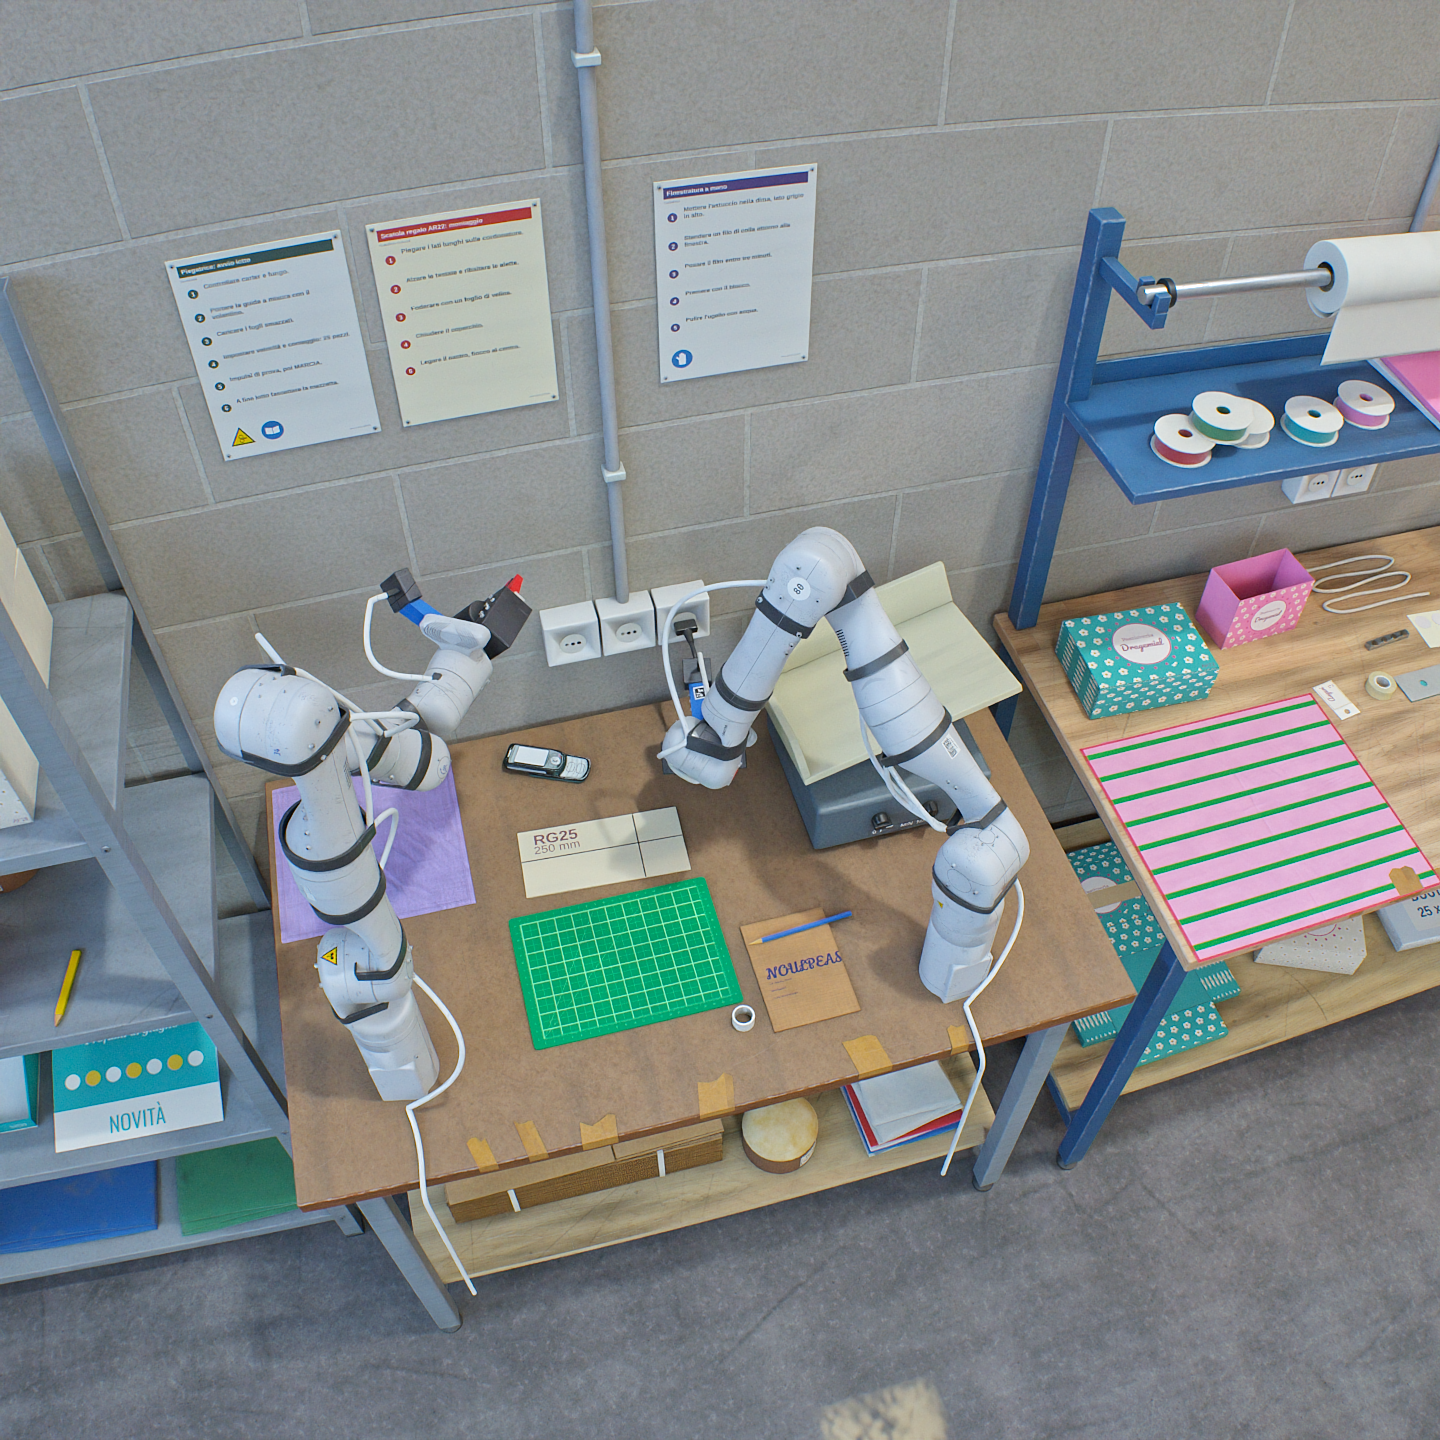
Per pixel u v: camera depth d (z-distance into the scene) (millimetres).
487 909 1925
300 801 1373
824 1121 2393
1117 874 2740
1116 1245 2391
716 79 1466
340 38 1312
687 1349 2269
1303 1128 2541
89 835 1415
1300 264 1901
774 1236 2417
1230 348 1943
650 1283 2353
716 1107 1715
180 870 1880
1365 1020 2706
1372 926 2663
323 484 1729
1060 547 2228
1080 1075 2449
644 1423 2177
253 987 2194
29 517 1625
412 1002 1607
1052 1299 2323
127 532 1690
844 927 1907
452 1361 2245
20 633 1516
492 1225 2251
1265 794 2004
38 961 1767
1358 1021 2705
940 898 1684
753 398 1825
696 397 1798
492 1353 2258
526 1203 2257
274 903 1926
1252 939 1825
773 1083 1739
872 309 1767
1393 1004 2730
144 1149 1984
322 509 1758
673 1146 2247
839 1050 1773
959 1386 2217
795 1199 2468
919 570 2011
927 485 2037
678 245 1612
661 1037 1786
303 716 1196
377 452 1717
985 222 1709
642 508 1916
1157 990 1960
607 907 1926
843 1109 2409
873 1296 2335
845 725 1897
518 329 1638
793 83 1494
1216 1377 2209
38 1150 1973
